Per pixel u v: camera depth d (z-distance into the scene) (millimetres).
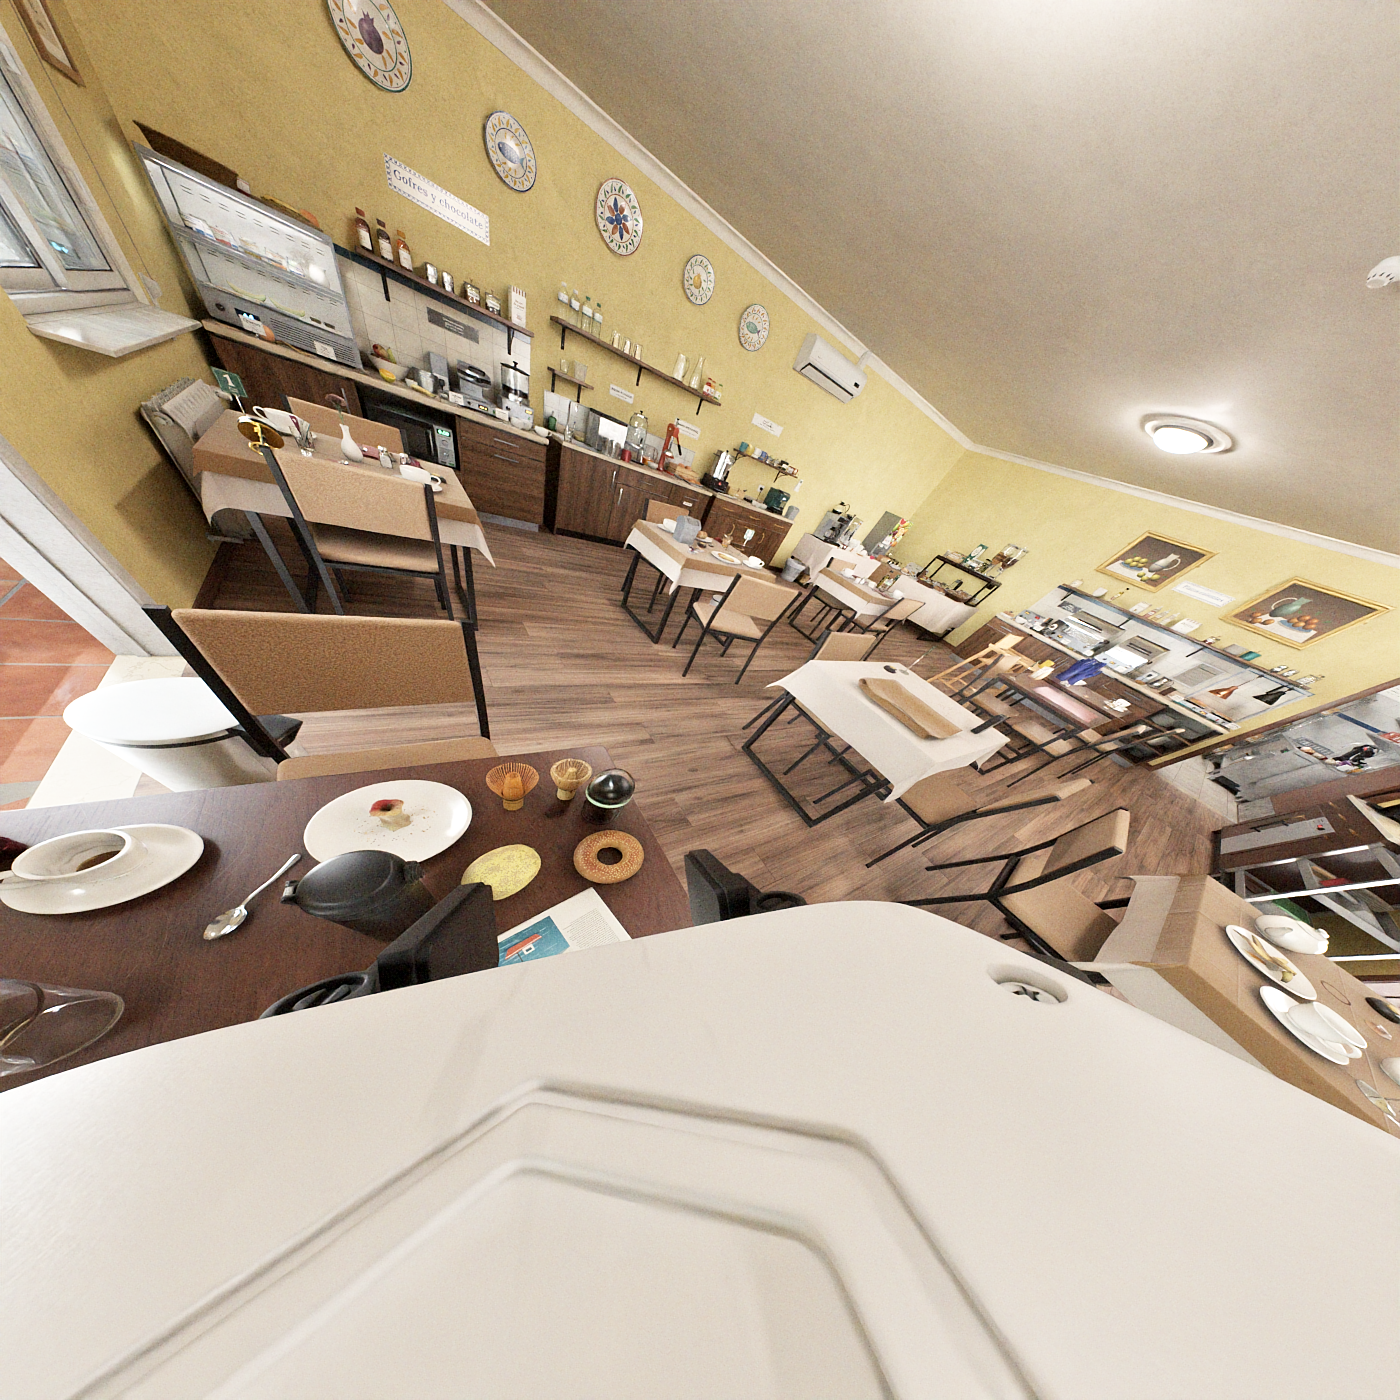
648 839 614
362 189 2072
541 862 526
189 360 1861
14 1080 275
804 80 1481
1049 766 3419
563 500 3354
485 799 569
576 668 2061
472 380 2623
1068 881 2116
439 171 2111
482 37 1861
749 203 2337
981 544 5205
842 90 1456
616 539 3867
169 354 1681
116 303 1445
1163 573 4086
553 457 3201
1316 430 2112
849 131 1604
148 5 1569
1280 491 2905
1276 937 1021
